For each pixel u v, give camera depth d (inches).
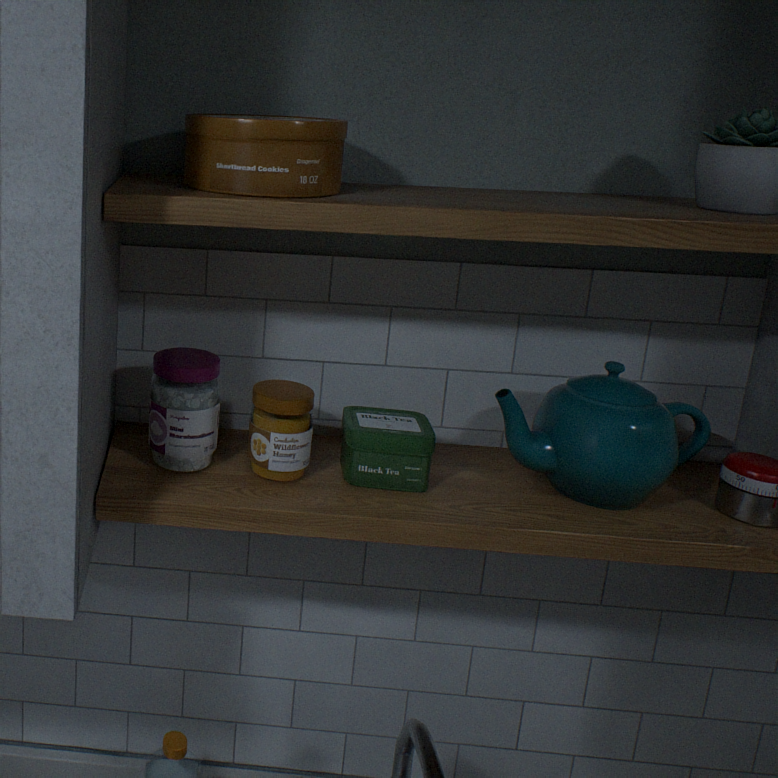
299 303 39.15
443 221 29.88
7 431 28.47
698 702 41.66
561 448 33.83
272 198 30.94
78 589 30.44
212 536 42.16
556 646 41.72
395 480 34.72
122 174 38.63
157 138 38.38
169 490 34.22
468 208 30.08
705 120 36.03
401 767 38.54
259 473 35.57
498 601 41.48
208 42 37.25
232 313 39.56
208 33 37.17
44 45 25.57
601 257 37.69
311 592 42.32
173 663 43.96
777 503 32.54
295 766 44.63
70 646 44.32
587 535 31.94
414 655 42.55
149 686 44.40
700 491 35.83
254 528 33.16
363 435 34.50
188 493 34.02
